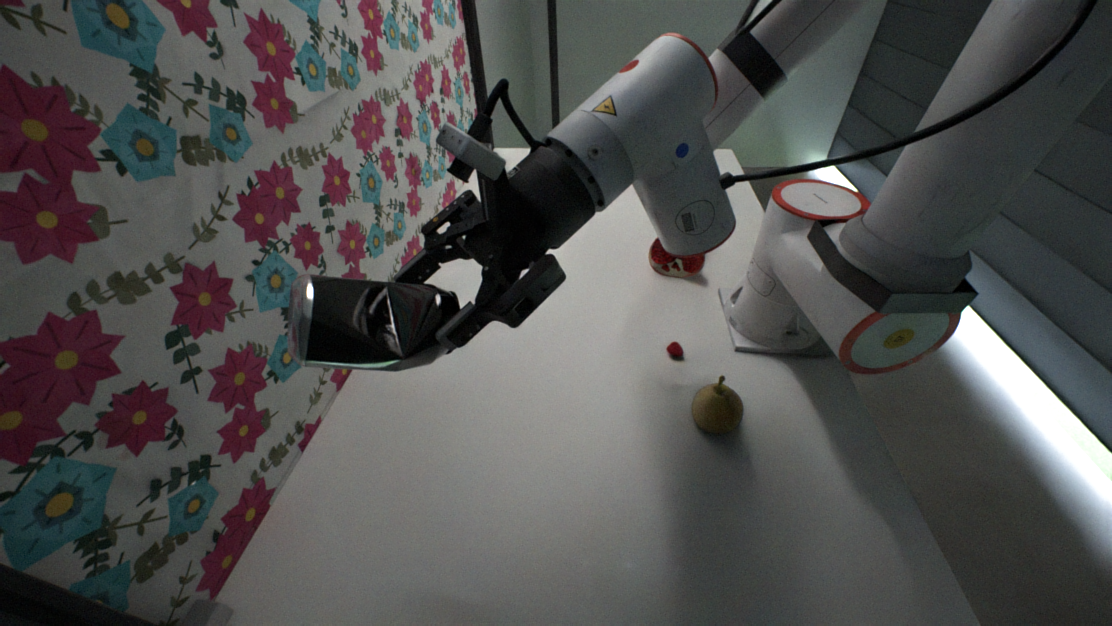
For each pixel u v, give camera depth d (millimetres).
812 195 566
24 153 279
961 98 342
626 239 911
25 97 278
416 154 853
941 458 1356
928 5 2072
